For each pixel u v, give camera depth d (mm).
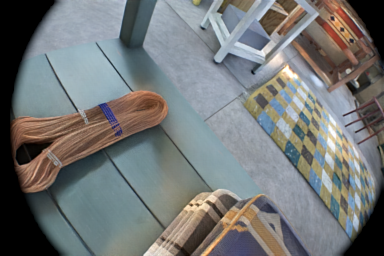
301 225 746
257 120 951
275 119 1054
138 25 419
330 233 828
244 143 816
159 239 273
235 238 213
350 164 1408
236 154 755
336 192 1041
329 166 1152
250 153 803
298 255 249
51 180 230
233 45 921
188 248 236
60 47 567
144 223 286
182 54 911
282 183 816
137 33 441
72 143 256
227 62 1112
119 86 393
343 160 1352
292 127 1121
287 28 2199
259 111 1004
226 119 834
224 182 412
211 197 292
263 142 894
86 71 367
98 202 266
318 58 3109
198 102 793
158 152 365
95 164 292
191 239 242
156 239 283
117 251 245
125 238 260
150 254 252
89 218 248
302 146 1072
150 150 358
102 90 366
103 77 383
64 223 226
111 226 259
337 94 2474
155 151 362
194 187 367
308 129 1242
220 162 435
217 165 426
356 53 2571
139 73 442
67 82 332
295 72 1782
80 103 328
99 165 295
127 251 252
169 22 1009
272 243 233
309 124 1295
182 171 371
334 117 1794
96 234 242
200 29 1156
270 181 781
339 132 1627
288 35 955
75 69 355
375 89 3170
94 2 773
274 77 1377
